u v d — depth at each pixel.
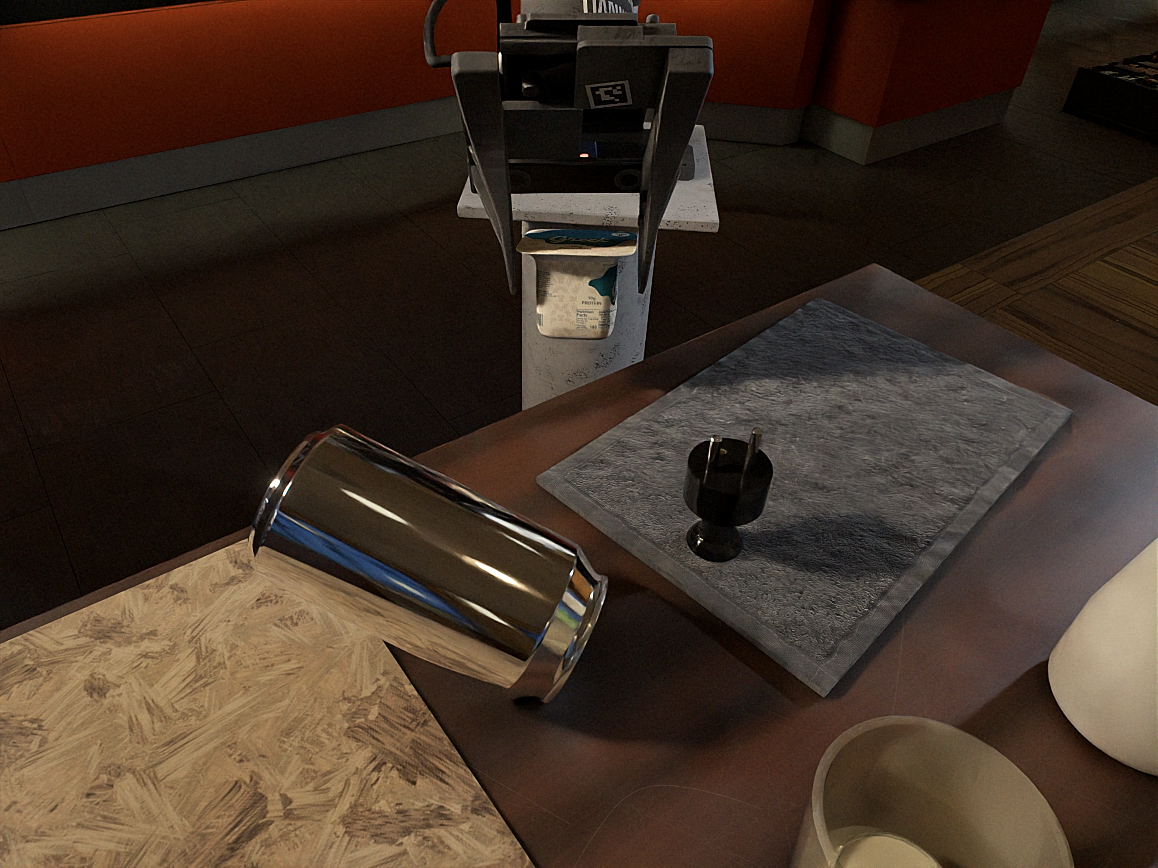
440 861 0.286
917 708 0.340
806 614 0.369
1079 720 0.326
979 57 2.697
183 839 0.289
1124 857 0.297
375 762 0.312
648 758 0.320
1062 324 1.980
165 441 1.564
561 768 0.315
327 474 0.298
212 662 0.343
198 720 0.323
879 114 2.553
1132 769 0.323
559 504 0.422
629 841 0.296
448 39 2.562
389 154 2.614
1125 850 0.299
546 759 0.318
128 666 0.340
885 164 2.682
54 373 1.710
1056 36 3.913
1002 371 0.523
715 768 0.317
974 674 0.353
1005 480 0.439
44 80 2.025
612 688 0.342
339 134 2.546
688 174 0.818
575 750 0.321
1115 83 2.939
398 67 2.518
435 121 2.708
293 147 2.485
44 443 1.548
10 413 1.611
